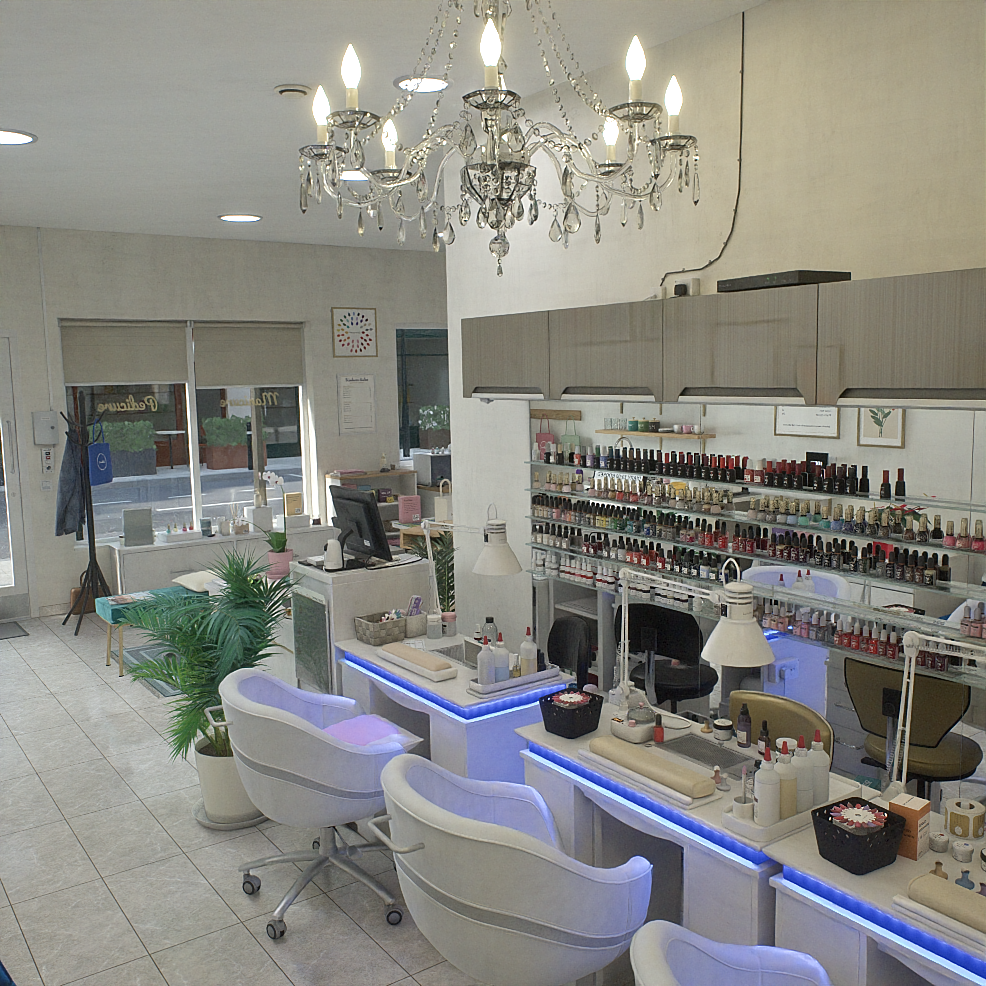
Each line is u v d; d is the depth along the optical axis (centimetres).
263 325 856.4
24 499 749.8
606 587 389.6
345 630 391.5
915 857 208.7
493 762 323.5
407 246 897.1
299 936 322.6
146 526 782.6
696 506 345.3
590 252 387.5
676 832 239.0
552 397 362.2
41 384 750.1
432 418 2328.3
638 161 361.7
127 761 472.5
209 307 819.6
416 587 409.0
